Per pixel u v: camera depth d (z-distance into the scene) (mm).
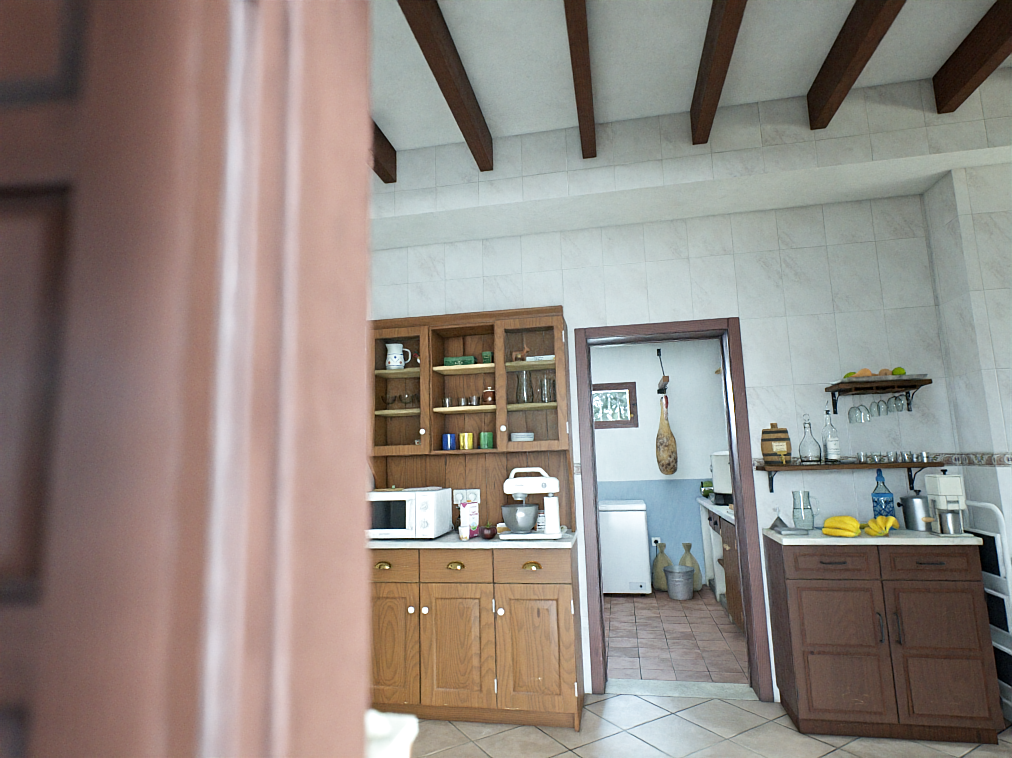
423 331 3437
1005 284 2880
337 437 645
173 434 410
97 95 456
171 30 458
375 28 2446
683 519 5965
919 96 2891
